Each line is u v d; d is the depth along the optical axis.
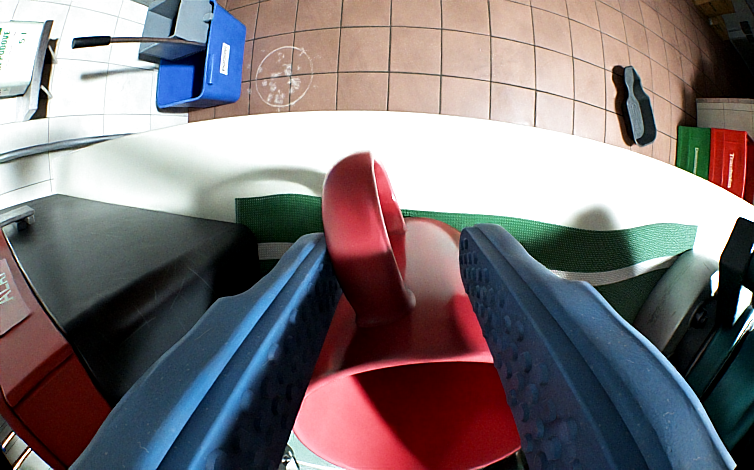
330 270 0.059
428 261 0.086
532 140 0.122
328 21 0.883
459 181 0.134
